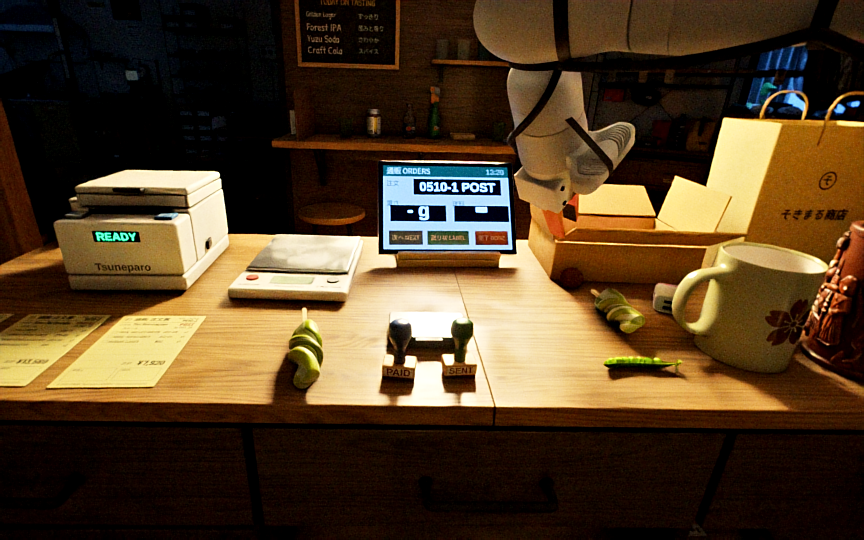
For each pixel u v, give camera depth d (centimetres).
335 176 224.1
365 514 48.9
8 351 49.9
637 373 49.6
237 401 43.4
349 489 47.5
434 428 45.0
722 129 77.5
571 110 42.8
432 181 79.9
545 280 73.1
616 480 47.6
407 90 209.6
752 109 305.2
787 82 720.1
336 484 47.2
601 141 45.6
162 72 600.6
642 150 341.5
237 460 45.8
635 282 73.0
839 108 585.0
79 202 64.8
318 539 64.6
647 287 71.6
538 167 48.2
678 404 44.9
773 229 73.0
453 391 45.8
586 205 87.5
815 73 192.0
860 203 72.5
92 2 568.8
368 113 201.5
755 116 298.8
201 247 69.7
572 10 32.3
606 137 45.7
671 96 350.1
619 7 30.7
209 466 46.0
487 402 44.3
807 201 71.6
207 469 46.2
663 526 50.3
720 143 78.0
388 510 48.7
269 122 417.4
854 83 179.8
